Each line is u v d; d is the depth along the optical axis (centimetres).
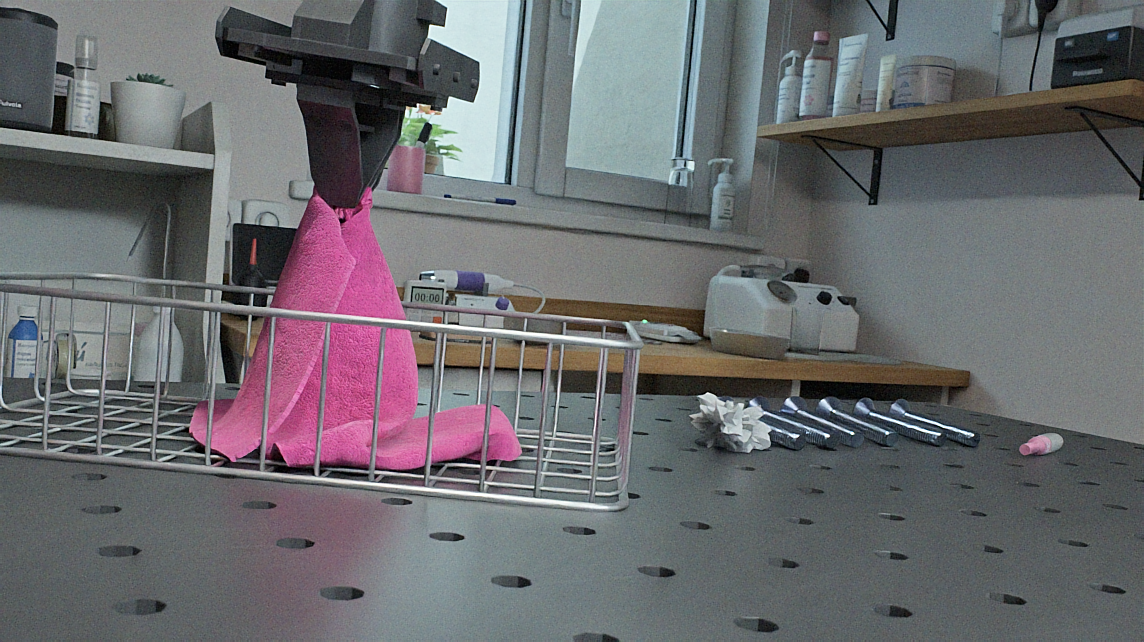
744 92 234.6
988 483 57.2
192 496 38.4
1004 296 190.7
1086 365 175.4
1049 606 34.2
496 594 30.3
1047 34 185.9
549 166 218.2
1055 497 54.8
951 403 199.9
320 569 31.1
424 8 46.7
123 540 32.2
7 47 135.4
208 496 38.7
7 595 26.6
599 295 215.4
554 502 41.9
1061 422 178.9
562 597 30.6
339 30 42.9
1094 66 153.3
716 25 234.1
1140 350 167.2
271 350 42.0
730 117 238.7
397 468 45.0
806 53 234.4
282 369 46.1
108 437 47.9
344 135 46.4
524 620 28.3
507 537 36.7
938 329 203.8
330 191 48.6
